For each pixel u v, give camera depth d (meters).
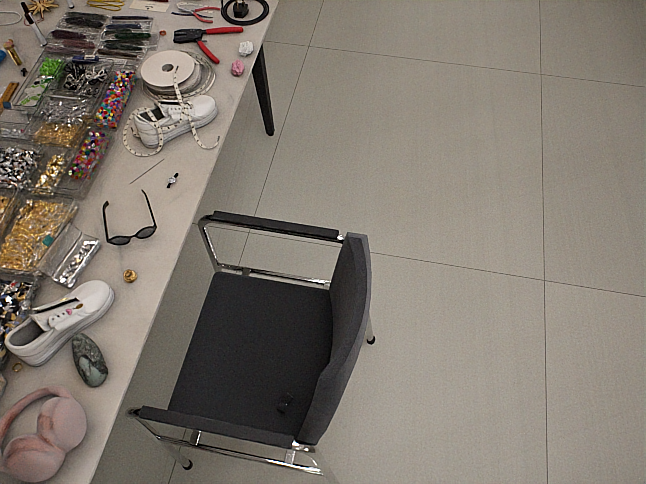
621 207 2.351
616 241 2.261
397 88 2.753
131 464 1.824
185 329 2.078
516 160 2.496
